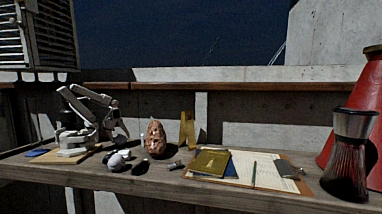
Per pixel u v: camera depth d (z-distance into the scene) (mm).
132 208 907
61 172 456
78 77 1018
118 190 428
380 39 757
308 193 379
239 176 443
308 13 1416
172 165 481
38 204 1042
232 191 367
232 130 731
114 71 969
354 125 343
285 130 688
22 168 482
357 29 889
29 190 1038
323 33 1187
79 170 448
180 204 843
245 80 826
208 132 754
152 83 697
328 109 645
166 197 403
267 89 612
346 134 356
